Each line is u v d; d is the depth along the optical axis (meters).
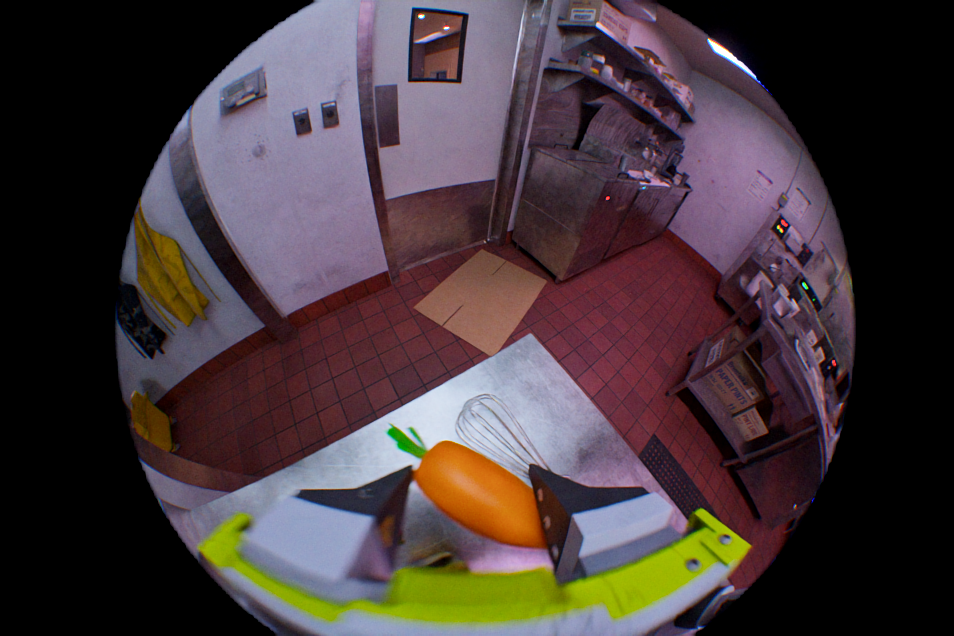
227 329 0.943
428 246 1.734
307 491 0.063
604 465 0.277
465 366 1.347
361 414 1.102
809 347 0.558
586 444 0.294
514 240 2.007
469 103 1.016
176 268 0.466
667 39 0.662
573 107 1.231
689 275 2.410
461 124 1.110
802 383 0.455
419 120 0.967
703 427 1.216
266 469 0.808
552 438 0.297
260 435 0.902
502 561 0.198
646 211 1.746
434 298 1.614
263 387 1.064
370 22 0.346
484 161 1.416
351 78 0.551
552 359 0.372
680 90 1.176
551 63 0.852
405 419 0.291
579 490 0.080
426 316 1.512
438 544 0.204
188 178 0.307
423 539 0.206
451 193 1.484
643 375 1.437
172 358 0.658
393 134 0.956
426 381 1.264
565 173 1.267
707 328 1.849
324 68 0.442
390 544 0.066
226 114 0.287
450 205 1.560
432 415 0.300
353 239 1.204
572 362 1.441
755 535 0.576
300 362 1.207
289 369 1.167
